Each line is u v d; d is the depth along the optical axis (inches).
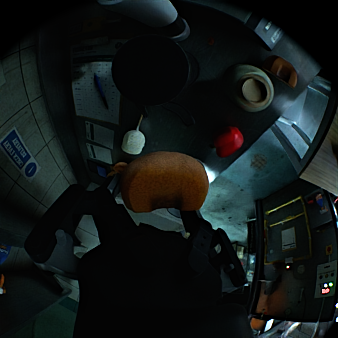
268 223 47.91
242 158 43.71
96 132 16.90
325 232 15.17
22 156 9.71
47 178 17.00
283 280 26.44
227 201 72.74
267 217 49.86
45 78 5.51
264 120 7.83
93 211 3.29
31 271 15.21
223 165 15.41
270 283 29.43
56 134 13.73
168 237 2.93
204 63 5.75
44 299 10.70
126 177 3.60
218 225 106.77
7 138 6.03
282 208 41.45
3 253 5.23
